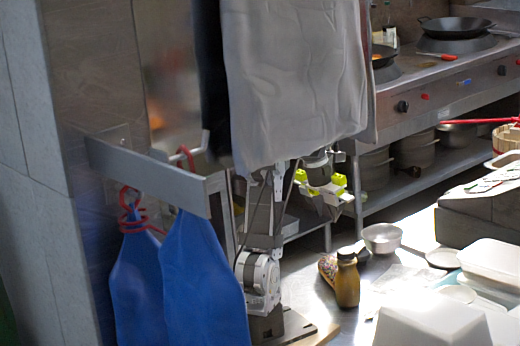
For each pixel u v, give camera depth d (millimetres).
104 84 868
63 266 944
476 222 2012
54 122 845
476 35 4486
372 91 1164
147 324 923
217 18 942
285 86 975
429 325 1200
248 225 1744
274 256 1721
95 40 850
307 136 1014
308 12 970
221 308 790
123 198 877
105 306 927
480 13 4905
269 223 1723
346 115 1047
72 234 894
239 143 956
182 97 935
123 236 923
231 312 788
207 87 954
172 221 1016
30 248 1015
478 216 2012
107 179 892
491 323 1365
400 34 4811
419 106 4062
